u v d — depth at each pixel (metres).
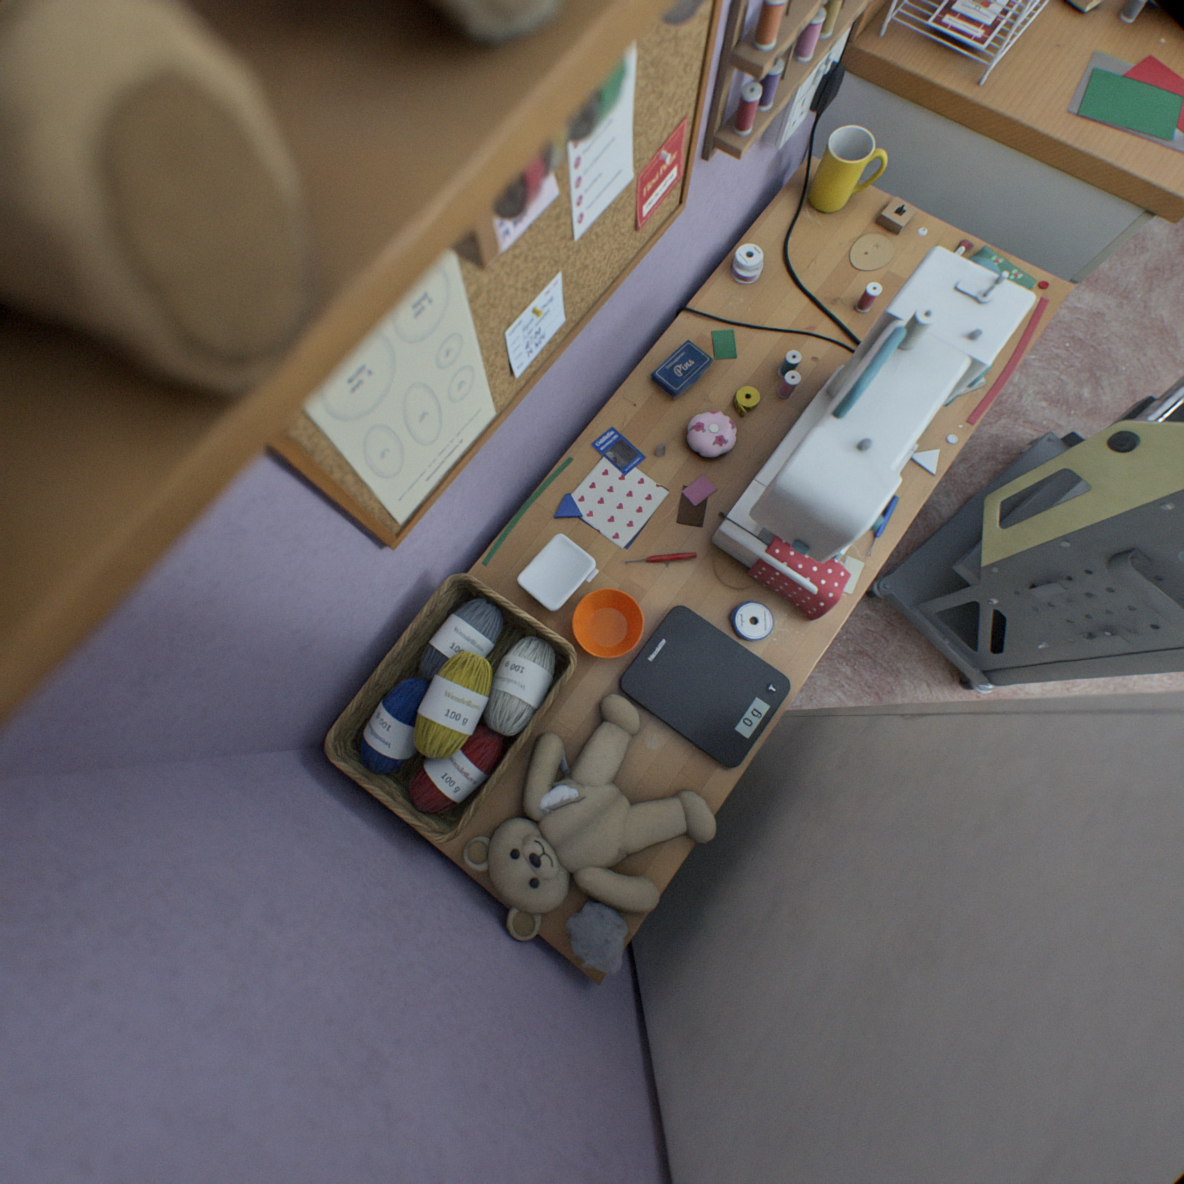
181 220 0.121
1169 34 0.930
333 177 0.186
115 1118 0.289
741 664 0.838
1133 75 0.905
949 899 0.432
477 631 0.797
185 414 0.168
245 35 0.201
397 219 0.181
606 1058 0.656
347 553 0.631
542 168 0.301
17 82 0.096
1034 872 0.383
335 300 0.175
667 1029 0.697
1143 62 0.911
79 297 0.121
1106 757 0.393
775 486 0.643
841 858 0.599
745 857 0.828
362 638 0.799
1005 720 0.510
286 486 0.485
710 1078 0.554
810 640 0.860
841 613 0.867
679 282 0.987
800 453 0.631
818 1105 0.417
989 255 0.985
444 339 0.523
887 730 0.694
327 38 0.199
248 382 0.165
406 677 0.864
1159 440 0.779
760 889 0.718
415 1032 0.482
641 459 0.937
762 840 0.814
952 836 0.473
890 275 0.997
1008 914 0.379
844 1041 0.434
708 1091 0.544
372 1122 0.382
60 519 0.162
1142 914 0.309
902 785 0.587
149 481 0.163
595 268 0.681
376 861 0.702
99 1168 0.266
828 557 0.698
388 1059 0.437
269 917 0.486
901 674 1.572
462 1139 0.419
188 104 0.113
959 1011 0.366
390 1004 0.491
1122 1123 0.259
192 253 0.126
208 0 0.205
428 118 0.189
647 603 0.883
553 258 0.593
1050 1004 0.320
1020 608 1.191
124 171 0.108
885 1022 0.411
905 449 0.630
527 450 0.882
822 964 0.514
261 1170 0.312
